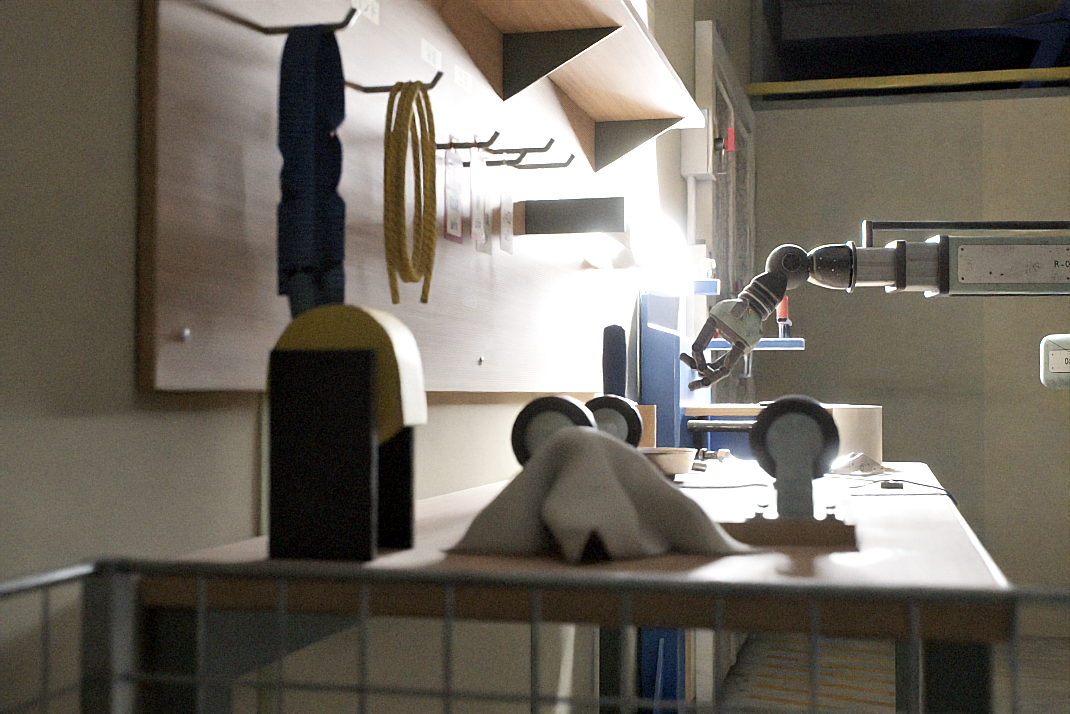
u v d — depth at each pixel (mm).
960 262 2164
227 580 917
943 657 810
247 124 1073
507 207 1617
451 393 1635
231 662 960
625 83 2094
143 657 948
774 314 5387
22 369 816
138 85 945
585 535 917
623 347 1742
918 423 5245
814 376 5344
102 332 900
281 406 960
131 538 934
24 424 817
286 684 774
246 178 1071
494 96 1764
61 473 854
